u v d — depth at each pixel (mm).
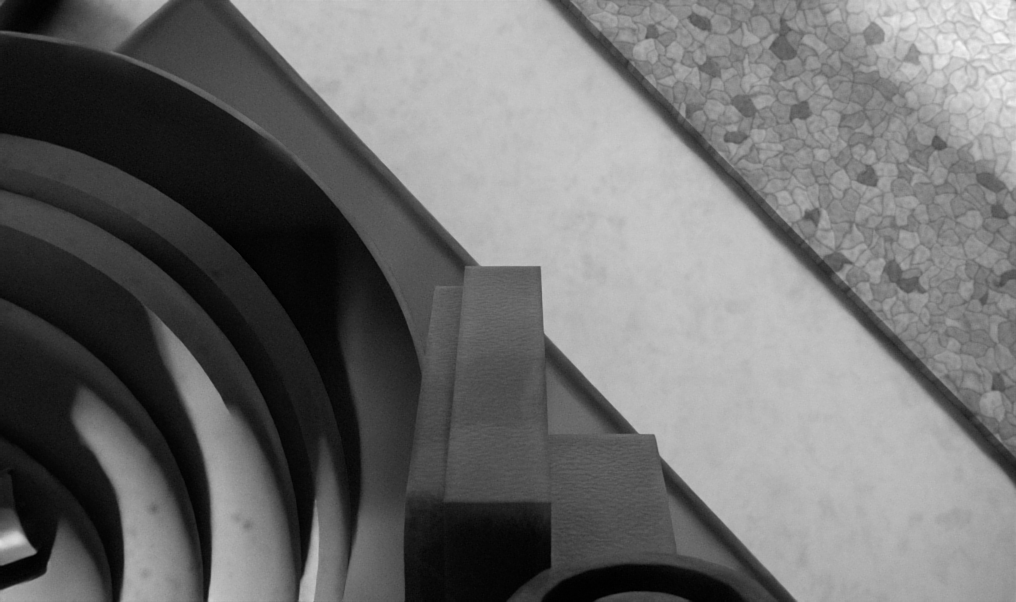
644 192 283
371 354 120
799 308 280
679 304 279
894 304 277
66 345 104
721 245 281
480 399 94
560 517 99
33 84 118
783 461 275
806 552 273
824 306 280
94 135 117
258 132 120
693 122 281
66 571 101
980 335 276
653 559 82
